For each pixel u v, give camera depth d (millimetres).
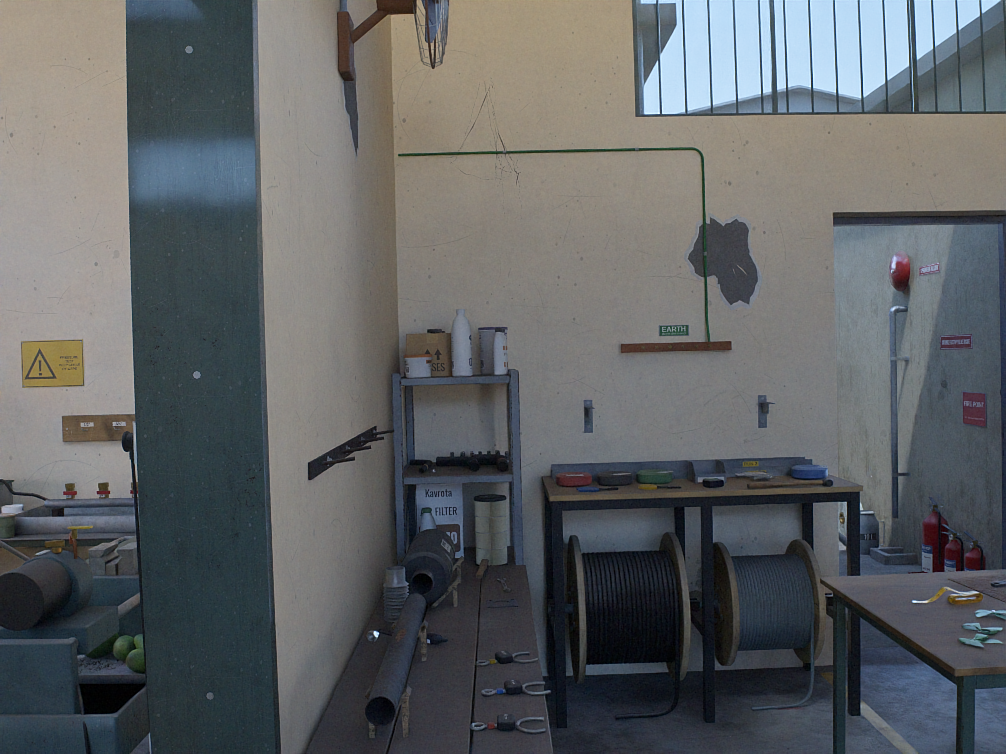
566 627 4315
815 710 3785
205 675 1737
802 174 4278
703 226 4265
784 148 4274
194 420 1725
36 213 4245
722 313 4289
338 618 2489
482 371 4115
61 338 4260
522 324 4280
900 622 2321
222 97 1712
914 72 4391
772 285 4288
